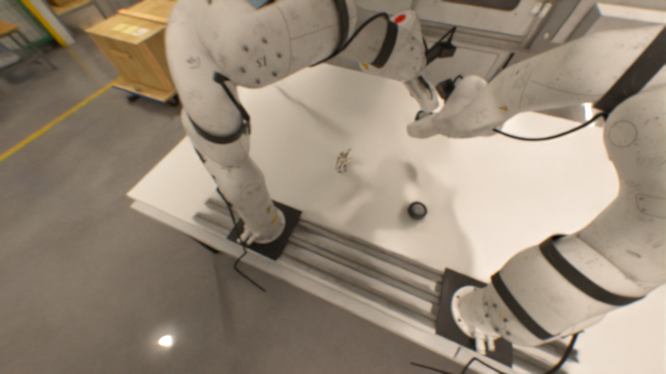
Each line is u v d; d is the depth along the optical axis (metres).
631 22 0.941
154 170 0.933
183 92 0.338
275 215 0.700
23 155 1.919
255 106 1.137
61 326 1.264
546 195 0.857
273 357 1.184
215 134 0.389
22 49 2.495
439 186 0.882
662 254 0.246
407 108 1.120
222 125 0.380
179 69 0.325
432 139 1.011
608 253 0.284
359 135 1.027
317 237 0.778
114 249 1.490
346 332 1.239
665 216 0.228
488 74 1.328
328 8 0.284
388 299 0.651
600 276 0.274
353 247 0.746
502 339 0.592
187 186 0.891
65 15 2.823
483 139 1.008
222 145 0.409
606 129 0.254
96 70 2.570
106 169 1.835
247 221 0.639
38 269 1.427
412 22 0.505
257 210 0.596
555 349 0.584
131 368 1.165
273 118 1.090
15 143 1.992
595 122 2.070
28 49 2.502
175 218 0.823
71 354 1.197
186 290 1.356
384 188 0.879
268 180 0.903
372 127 1.053
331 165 0.939
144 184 0.898
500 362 0.567
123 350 1.205
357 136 1.024
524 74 0.359
